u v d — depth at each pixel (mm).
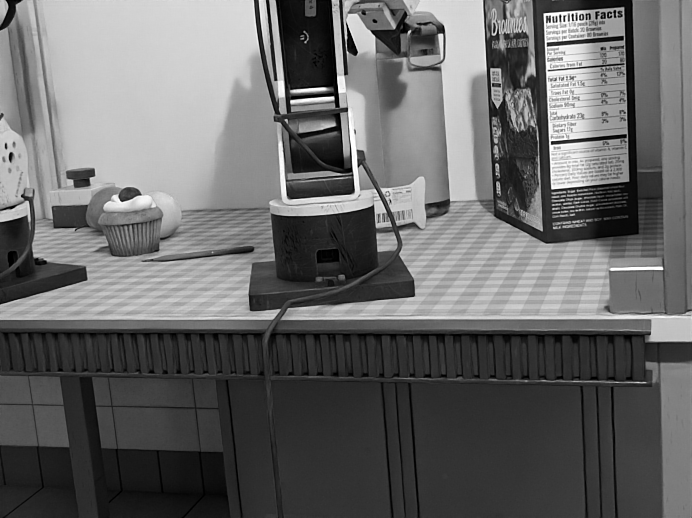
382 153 1435
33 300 1008
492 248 1076
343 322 842
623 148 1065
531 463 1578
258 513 1727
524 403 1562
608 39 1042
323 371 835
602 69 1047
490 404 1577
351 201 910
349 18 1410
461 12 1364
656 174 1298
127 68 1522
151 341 877
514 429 1575
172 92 1509
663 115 748
